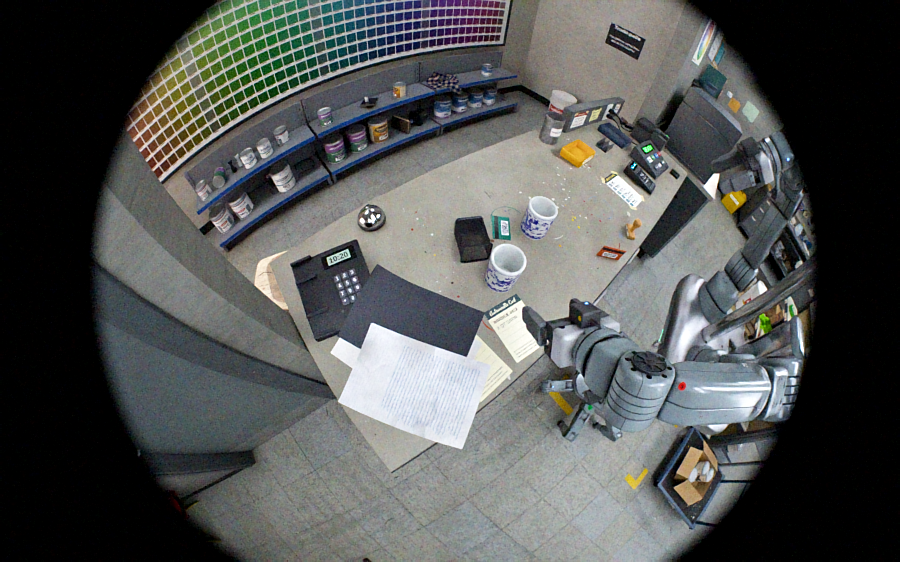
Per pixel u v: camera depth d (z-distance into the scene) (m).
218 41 0.741
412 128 2.271
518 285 0.723
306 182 1.900
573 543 0.958
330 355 0.603
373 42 1.576
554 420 1.373
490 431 1.338
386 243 0.756
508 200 0.861
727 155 0.297
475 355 0.628
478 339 0.647
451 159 2.284
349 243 0.664
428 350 0.627
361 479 1.151
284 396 0.887
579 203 0.887
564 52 2.243
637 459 1.222
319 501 1.040
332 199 2.004
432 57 2.055
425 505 1.110
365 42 1.536
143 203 0.148
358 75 1.796
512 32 2.204
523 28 2.206
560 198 0.889
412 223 0.793
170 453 0.479
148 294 0.184
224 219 1.561
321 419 1.288
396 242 0.760
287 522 0.915
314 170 1.967
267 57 1.127
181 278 0.223
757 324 1.179
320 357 0.598
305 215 1.920
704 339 0.577
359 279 0.650
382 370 0.598
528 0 1.832
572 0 1.611
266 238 1.805
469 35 1.988
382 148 2.117
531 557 0.927
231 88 1.108
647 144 1.077
